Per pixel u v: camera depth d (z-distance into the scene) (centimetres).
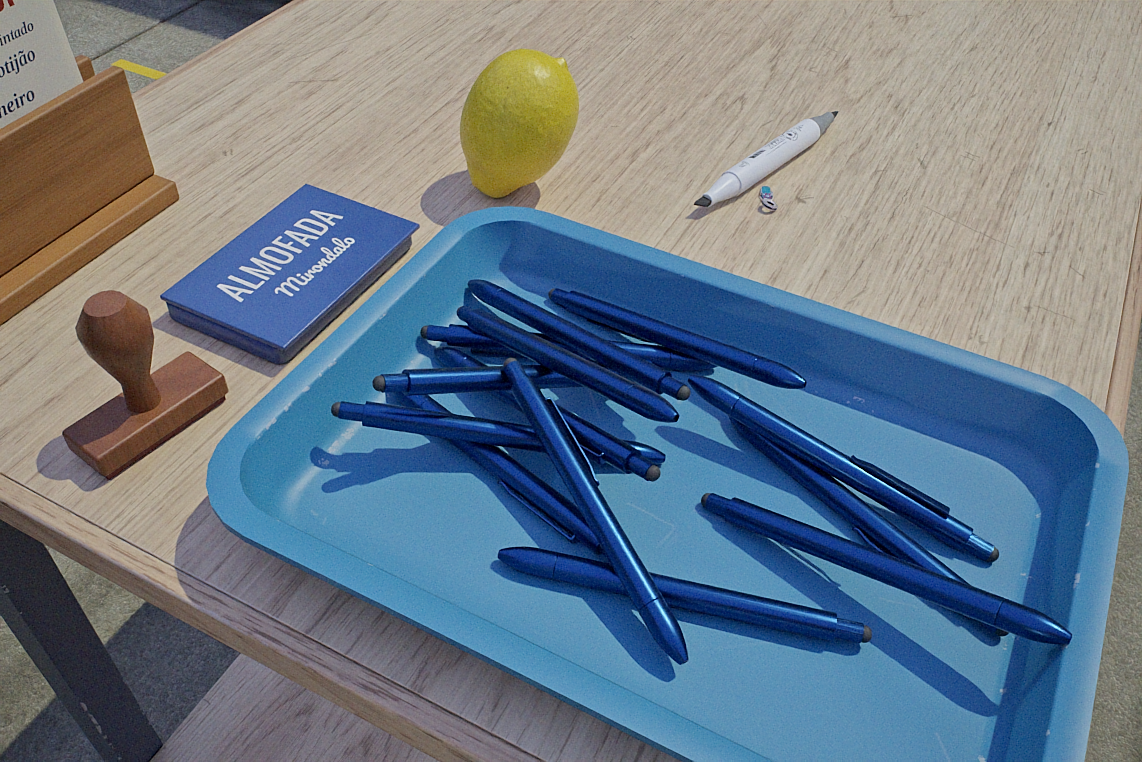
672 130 61.5
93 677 69.7
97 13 227.8
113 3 231.7
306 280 47.5
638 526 39.2
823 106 64.2
